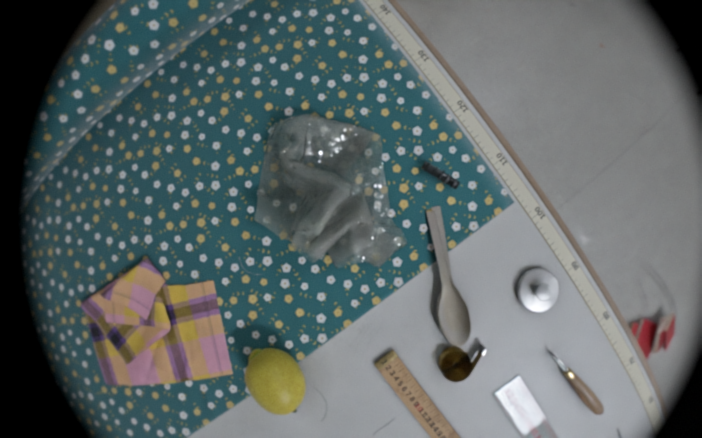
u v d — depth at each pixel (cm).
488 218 45.4
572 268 45.2
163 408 44.3
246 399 44.5
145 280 43.3
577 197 136.1
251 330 44.8
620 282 134.8
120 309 44.2
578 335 44.9
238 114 45.9
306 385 44.6
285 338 44.8
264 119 45.9
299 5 46.6
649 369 44.7
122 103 45.8
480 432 44.4
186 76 46.1
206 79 46.1
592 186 136.4
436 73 46.2
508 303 45.1
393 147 45.8
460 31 138.8
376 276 45.1
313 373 44.7
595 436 44.3
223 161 45.7
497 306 45.1
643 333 129.2
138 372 44.2
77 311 44.7
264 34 46.4
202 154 45.7
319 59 46.2
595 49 138.8
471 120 45.9
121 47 34.3
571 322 45.0
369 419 44.4
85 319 44.7
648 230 135.7
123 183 45.5
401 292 45.1
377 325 44.9
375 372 44.7
